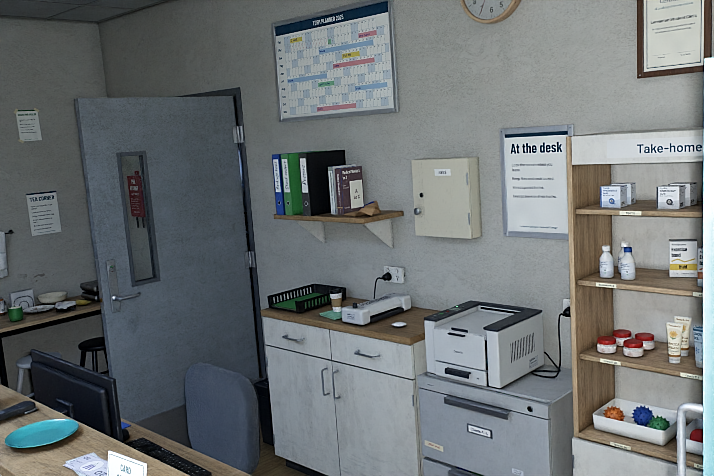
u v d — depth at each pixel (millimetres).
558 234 3027
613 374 2918
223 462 2559
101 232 3808
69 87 5225
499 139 3164
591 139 2508
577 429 2726
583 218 2660
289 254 4267
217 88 4491
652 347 2683
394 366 3213
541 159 3033
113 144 3829
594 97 2841
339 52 3728
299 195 3771
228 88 4416
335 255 3997
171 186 4093
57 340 5264
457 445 3020
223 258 4377
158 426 4119
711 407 768
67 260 5283
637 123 2742
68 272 5293
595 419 2730
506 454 2854
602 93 2817
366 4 3541
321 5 3772
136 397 4009
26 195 5046
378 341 3257
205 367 2598
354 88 3695
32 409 2027
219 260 4357
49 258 5188
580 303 2680
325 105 3858
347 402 3465
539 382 2933
